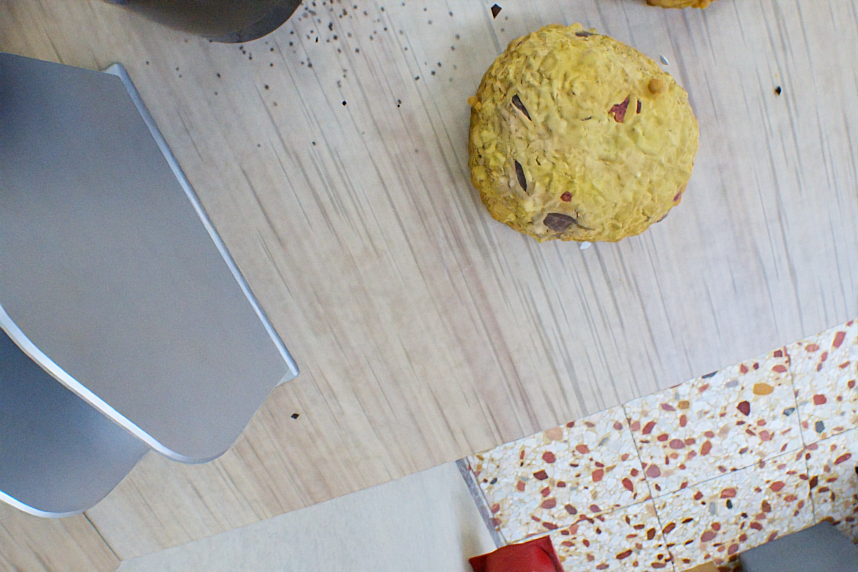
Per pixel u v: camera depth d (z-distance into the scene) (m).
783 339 0.170
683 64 0.145
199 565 0.307
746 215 0.157
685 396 1.185
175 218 0.146
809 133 0.149
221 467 0.196
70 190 0.110
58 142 0.112
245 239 0.167
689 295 0.166
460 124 0.153
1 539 0.168
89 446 0.137
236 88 0.152
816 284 0.163
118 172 0.129
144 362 0.110
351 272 0.169
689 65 0.145
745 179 0.154
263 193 0.162
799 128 0.149
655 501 1.281
